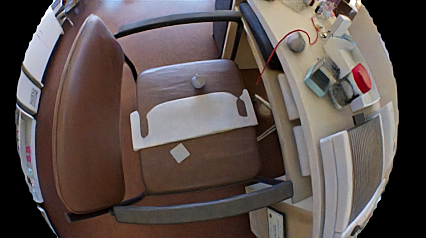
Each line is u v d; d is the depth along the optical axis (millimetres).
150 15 1347
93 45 293
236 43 592
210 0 1454
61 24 1419
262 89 1136
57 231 570
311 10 405
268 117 1074
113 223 791
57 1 788
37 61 832
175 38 1245
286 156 423
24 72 582
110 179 302
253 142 564
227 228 843
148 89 601
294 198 379
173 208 280
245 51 967
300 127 404
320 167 241
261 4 370
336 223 158
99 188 254
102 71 336
